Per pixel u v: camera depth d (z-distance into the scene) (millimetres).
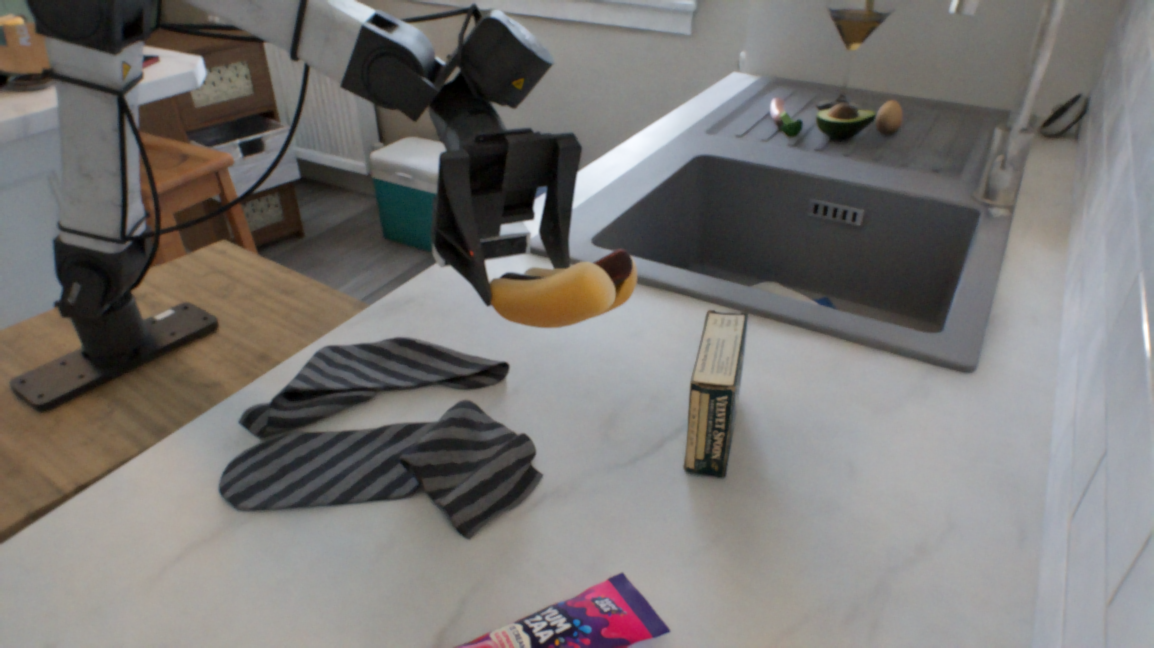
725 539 553
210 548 543
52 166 1479
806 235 1164
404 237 2933
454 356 728
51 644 478
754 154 1183
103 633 485
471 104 670
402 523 564
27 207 1468
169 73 1600
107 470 687
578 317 566
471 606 504
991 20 1350
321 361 714
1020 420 665
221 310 916
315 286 965
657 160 1160
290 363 732
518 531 558
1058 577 465
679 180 1140
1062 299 838
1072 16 1289
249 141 2886
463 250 628
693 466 603
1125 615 328
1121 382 464
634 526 563
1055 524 521
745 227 1209
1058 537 499
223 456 623
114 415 751
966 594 513
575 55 2558
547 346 758
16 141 1412
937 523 566
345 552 541
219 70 2527
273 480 597
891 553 542
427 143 2915
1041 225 996
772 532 558
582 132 2689
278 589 514
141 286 963
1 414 752
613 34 2455
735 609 503
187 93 2467
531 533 557
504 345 759
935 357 731
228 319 899
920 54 1432
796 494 590
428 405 680
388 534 555
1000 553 542
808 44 1522
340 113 3050
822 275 1182
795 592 514
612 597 484
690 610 502
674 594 513
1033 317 807
